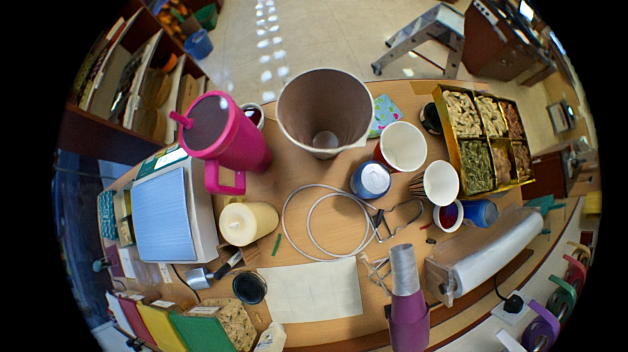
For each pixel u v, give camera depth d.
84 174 0.350
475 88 0.462
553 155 0.701
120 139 0.483
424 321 0.231
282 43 1.422
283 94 0.256
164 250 0.319
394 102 0.453
